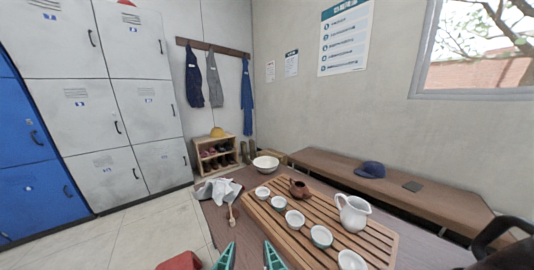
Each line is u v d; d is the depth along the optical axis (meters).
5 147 0.611
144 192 1.187
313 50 1.269
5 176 0.629
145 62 0.974
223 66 1.795
